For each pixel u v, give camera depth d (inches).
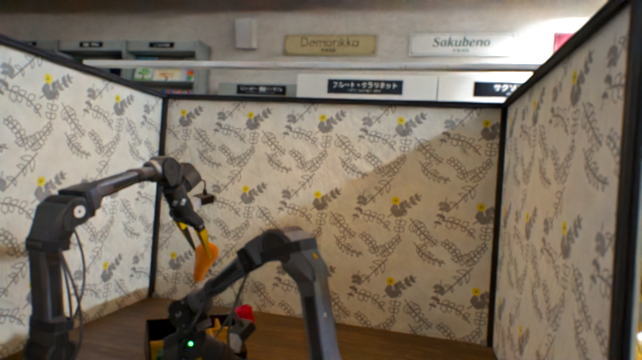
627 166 23.64
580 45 33.91
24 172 48.97
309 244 31.04
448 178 63.39
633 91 23.66
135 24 183.19
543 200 41.00
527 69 44.26
